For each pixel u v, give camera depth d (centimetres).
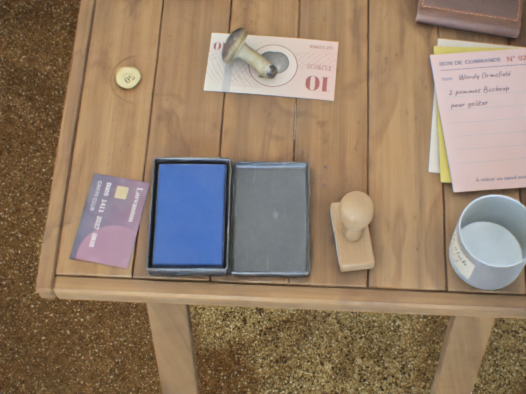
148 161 90.3
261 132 91.5
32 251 169.1
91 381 158.9
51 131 179.4
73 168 90.2
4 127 179.9
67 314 164.0
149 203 88.5
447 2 95.6
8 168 176.2
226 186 88.6
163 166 88.5
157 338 114.3
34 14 190.8
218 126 91.8
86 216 87.9
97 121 92.3
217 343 161.3
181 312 109.8
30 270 167.5
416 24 96.5
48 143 178.3
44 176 175.4
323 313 163.2
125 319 163.4
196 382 123.3
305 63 94.5
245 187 88.7
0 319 163.8
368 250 84.3
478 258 85.4
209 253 84.7
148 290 84.8
